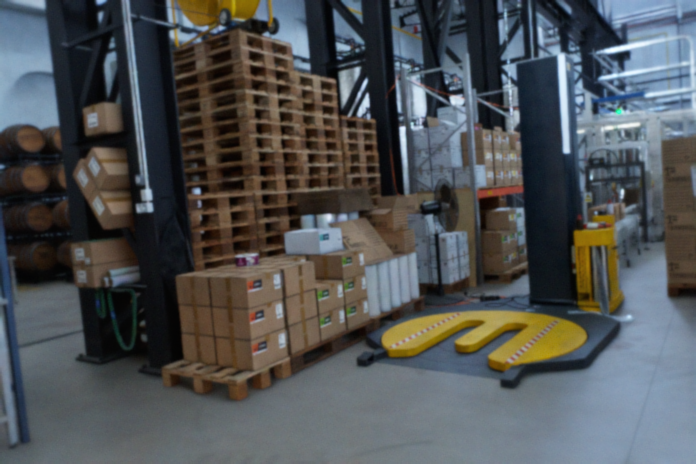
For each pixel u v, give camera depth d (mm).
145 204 4273
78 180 4528
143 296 4492
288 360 4106
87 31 5039
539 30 31158
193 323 4135
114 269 4628
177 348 4609
